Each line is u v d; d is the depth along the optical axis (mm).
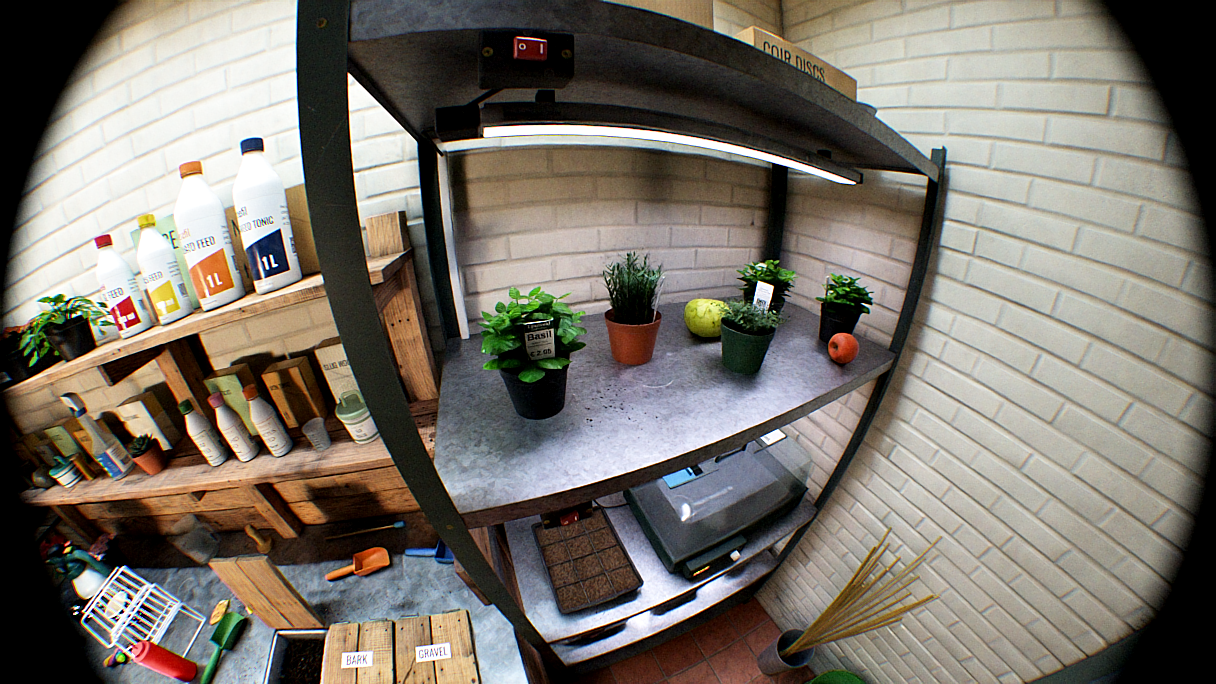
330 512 706
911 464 592
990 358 395
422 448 239
